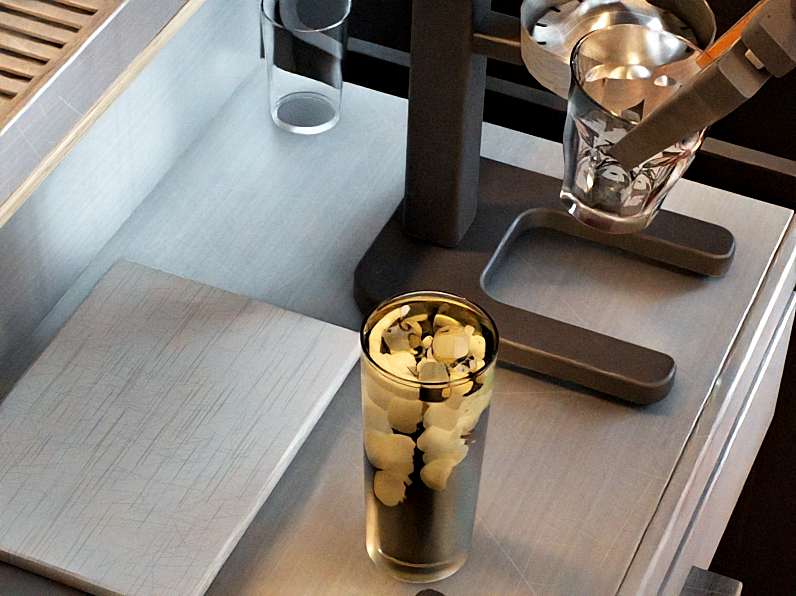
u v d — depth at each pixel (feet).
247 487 4.143
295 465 4.242
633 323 4.585
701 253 4.649
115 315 4.494
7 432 4.231
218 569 4.012
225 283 4.637
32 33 3.582
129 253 4.700
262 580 4.019
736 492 4.917
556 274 4.695
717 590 4.474
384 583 4.024
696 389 4.440
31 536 4.031
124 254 4.697
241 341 4.448
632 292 4.659
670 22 4.230
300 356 4.420
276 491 4.189
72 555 4.000
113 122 4.578
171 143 4.898
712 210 4.877
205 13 4.865
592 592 4.024
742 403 4.659
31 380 4.342
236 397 4.325
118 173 4.677
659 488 4.228
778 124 6.058
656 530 4.145
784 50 3.205
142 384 4.344
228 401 4.316
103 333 4.452
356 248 4.738
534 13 4.258
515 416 4.364
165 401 4.310
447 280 4.552
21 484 4.129
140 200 4.829
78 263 4.619
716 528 4.748
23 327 4.458
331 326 4.491
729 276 4.709
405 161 4.973
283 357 4.416
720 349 4.533
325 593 4.001
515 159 4.993
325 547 4.085
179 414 4.284
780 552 5.890
